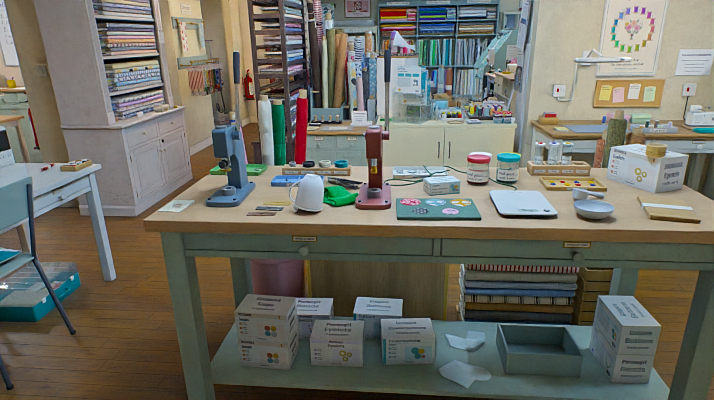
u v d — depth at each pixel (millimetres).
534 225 1340
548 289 2152
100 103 3712
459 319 2313
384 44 10637
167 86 4694
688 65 3331
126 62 4293
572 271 2095
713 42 3274
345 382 1715
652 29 3275
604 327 1751
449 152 3687
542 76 3451
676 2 3215
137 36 4214
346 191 1607
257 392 1982
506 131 3627
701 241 1294
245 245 1471
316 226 1387
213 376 1758
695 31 3262
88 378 2082
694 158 3479
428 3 10215
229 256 1489
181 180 4814
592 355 1836
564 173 1799
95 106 3724
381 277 2181
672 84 3387
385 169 1932
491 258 1408
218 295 2739
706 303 1389
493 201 1496
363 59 4706
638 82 3394
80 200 4013
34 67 3859
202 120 6428
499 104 3977
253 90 8205
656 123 3077
